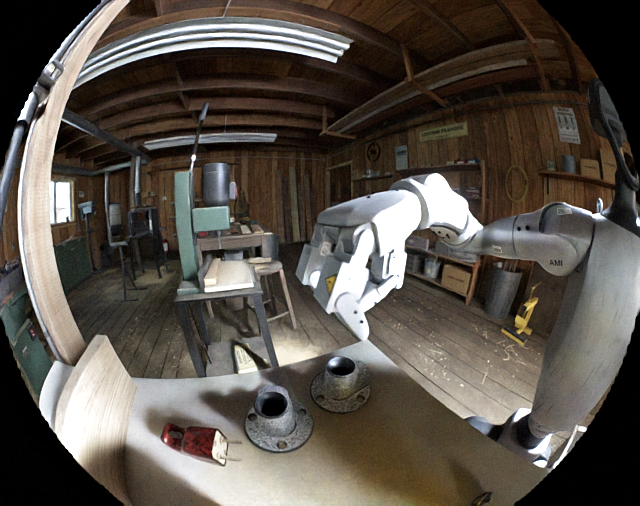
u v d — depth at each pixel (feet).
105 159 7.976
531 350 2.657
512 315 4.508
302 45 3.025
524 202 4.284
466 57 2.259
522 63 1.263
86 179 6.866
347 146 14.755
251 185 16.701
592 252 0.170
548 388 0.220
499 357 3.039
